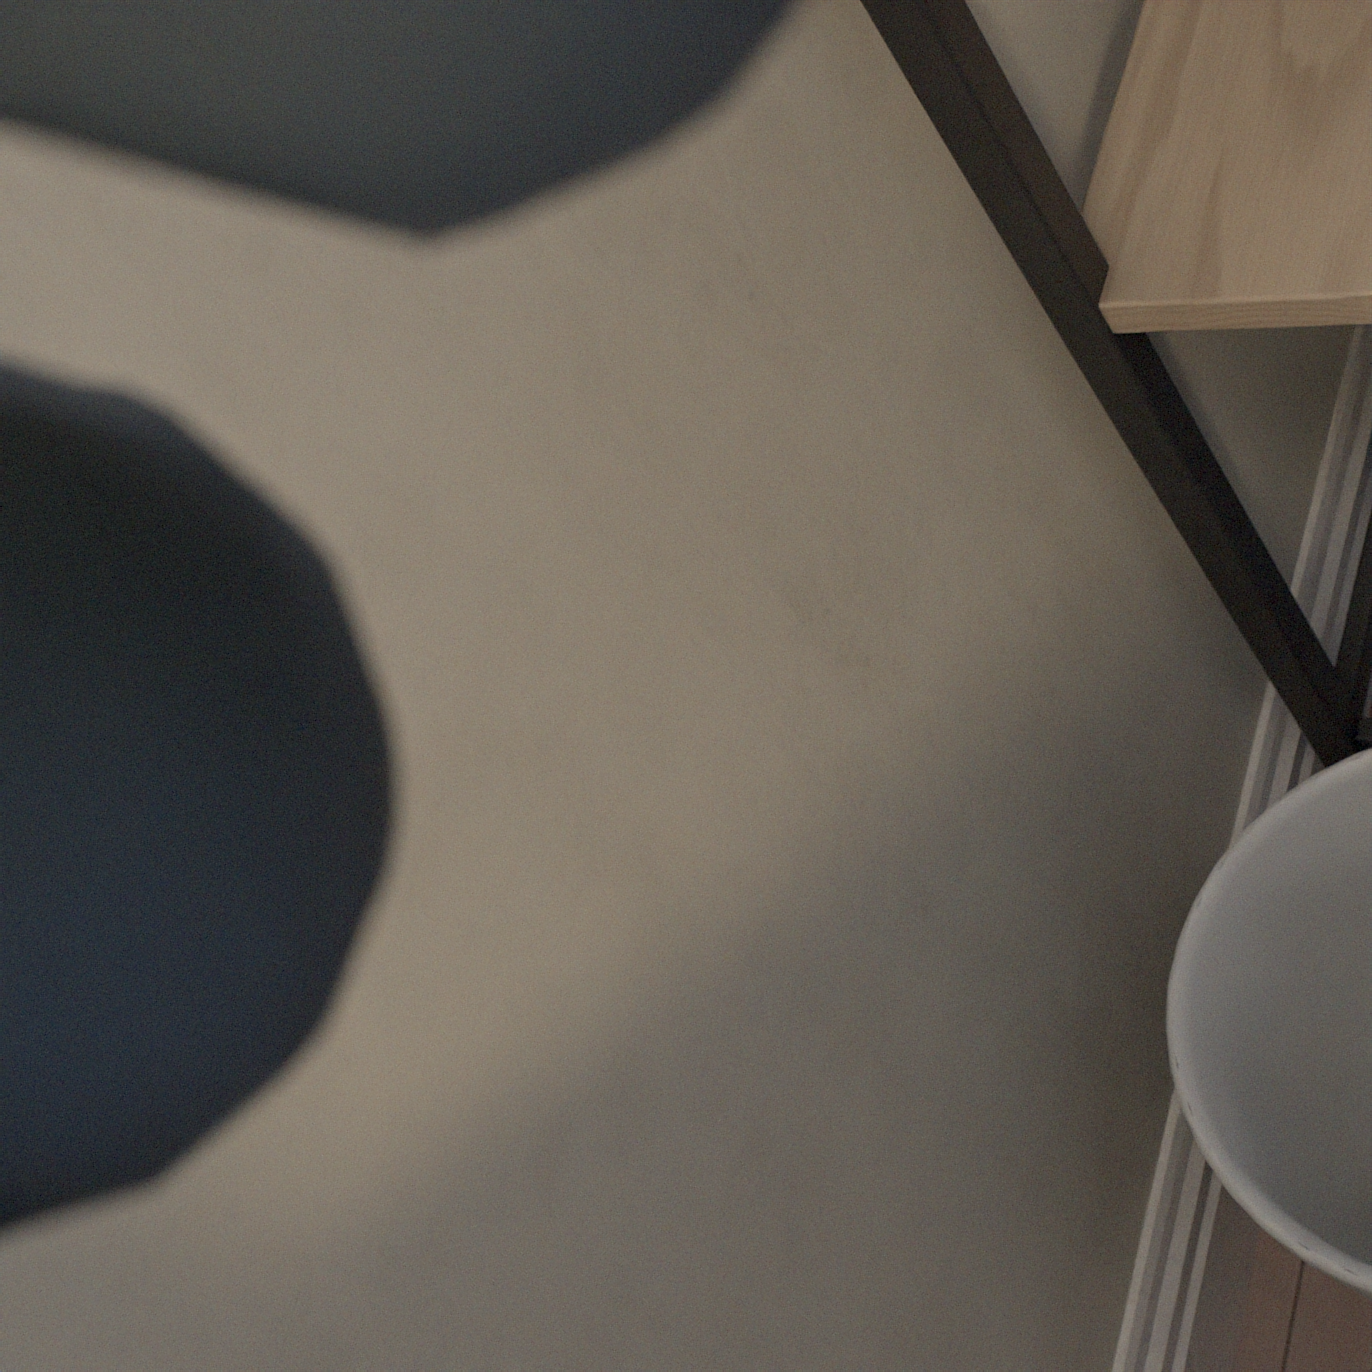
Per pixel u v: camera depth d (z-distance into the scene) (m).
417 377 0.591
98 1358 0.522
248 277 0.540
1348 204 0.787
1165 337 0.999
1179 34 0.858
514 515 0.628
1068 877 0.949
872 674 0.801
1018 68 0.866
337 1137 0.583
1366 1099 1.013
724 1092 0.735
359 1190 0.591
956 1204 0.878
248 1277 0.560
